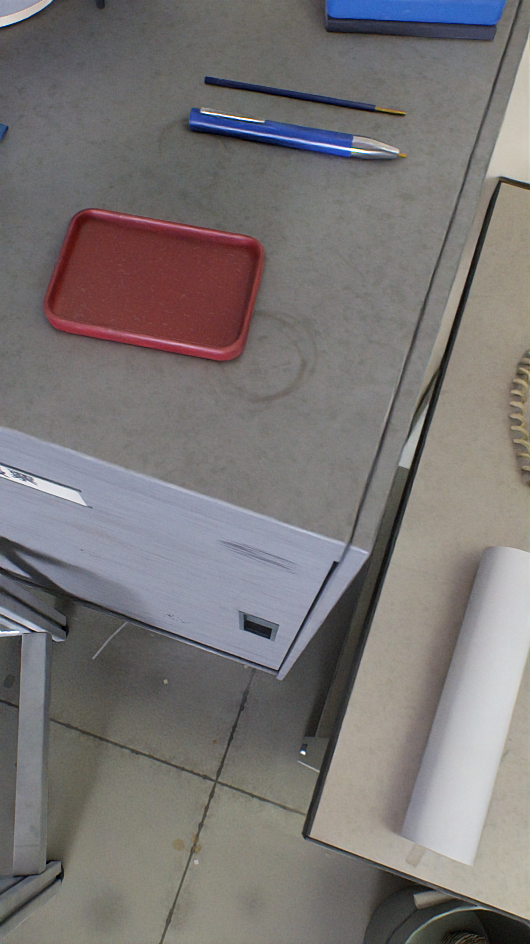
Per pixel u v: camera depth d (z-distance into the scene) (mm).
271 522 369
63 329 392
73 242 409
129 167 436
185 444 379
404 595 557
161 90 457
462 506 582
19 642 1221
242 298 404
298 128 434
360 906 1105
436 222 429
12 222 422
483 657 498
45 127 445
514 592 512
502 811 509
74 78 458
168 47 469
